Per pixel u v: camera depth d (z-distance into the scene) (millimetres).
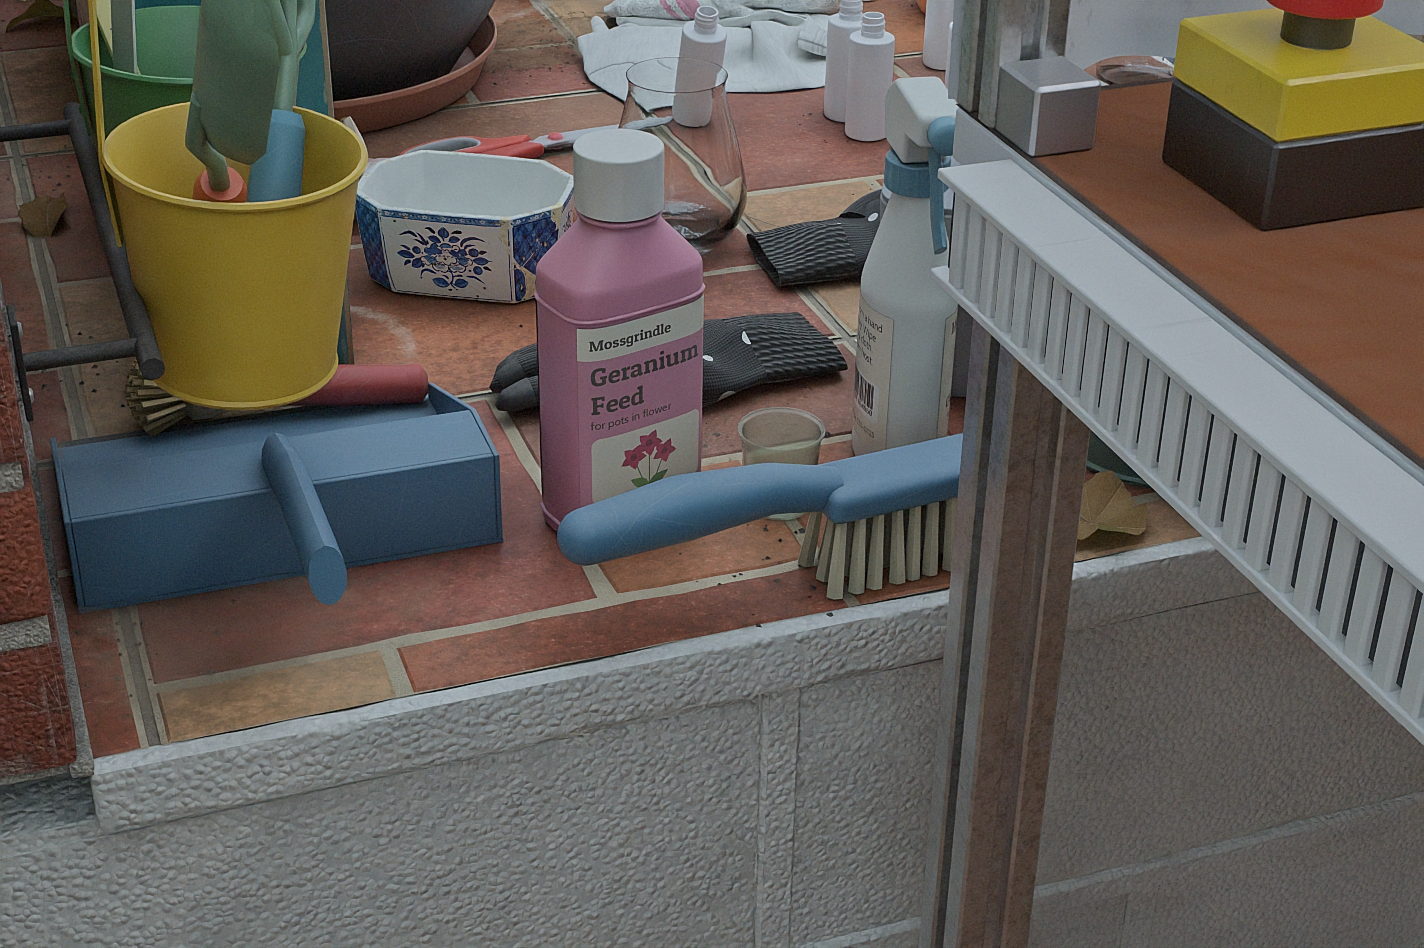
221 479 1032
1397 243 717
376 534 1056
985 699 920
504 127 1575
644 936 1103
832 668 1041
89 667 986
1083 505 1119
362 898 1023
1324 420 617
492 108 1608
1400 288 687
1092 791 1169
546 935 1078
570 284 1005
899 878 1149
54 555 1067
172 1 1088
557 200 1353
